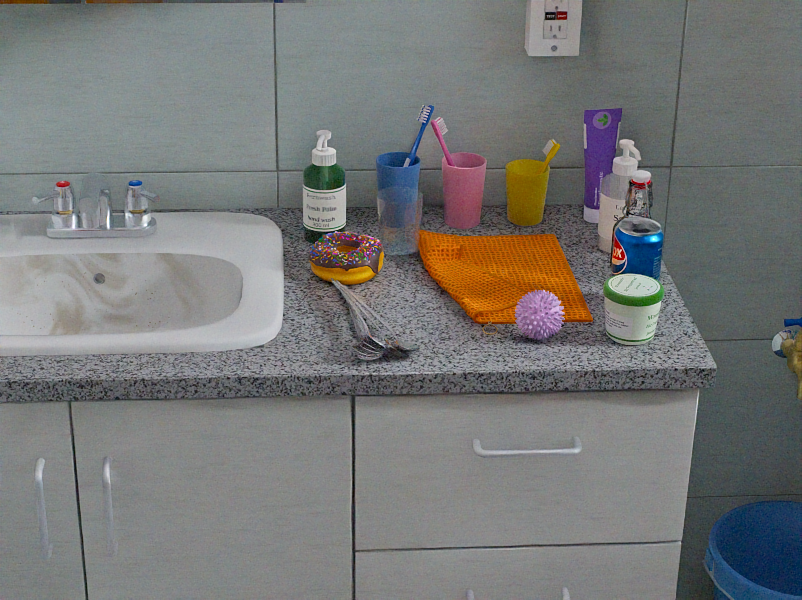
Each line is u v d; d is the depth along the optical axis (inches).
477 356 78.12
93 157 92.49
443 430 78.55
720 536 102.44
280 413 77.50
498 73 91.89
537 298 78.81
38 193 93.27
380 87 91.78
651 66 92.33
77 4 88.42
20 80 90.14
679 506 81.54
